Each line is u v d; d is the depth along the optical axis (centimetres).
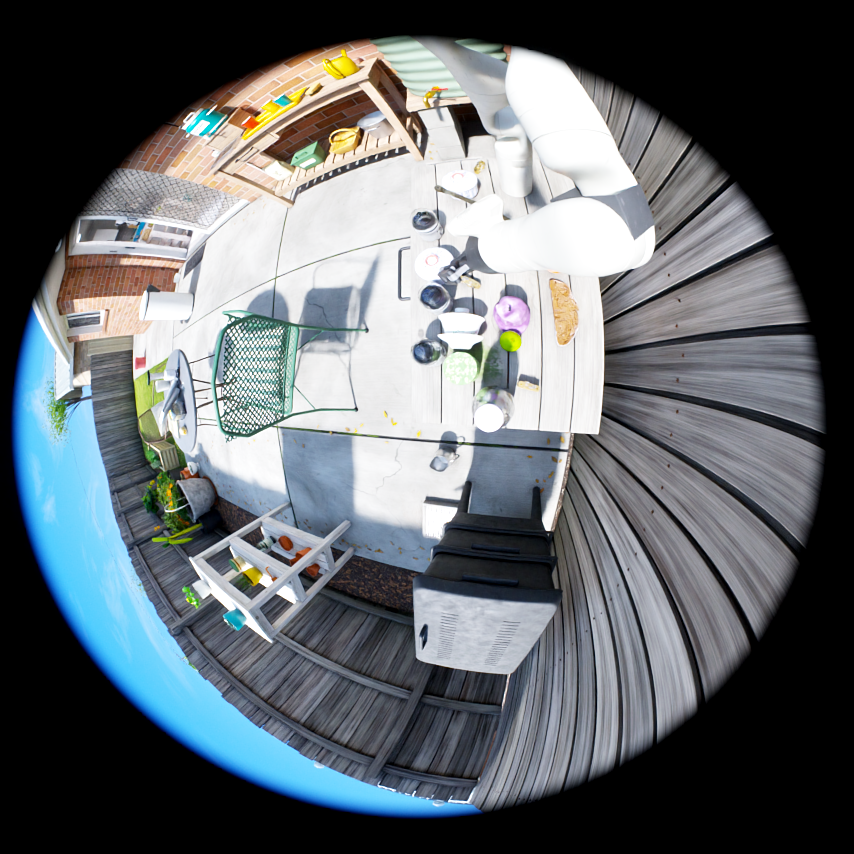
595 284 47.7
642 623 24.2
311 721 60.3
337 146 78.4
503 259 23.8
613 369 64.0
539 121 5.5
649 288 34.8
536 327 56.3
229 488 221.2
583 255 12.3
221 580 89.1
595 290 48.1
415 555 154.1
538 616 49.9
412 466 139.4
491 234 22.7
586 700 22.9
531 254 19.0
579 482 97.6
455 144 69.4
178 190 68.1
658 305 33.1
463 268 32.5
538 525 86.0
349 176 107.9
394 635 148.9
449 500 136.9
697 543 20.1
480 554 72.2
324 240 125.5
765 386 8.4
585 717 17.5
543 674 56.8
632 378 51.2
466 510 105.4
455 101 34.6
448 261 51.8
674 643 12.6
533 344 57.6
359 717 71.7
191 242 182.5
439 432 130.1
